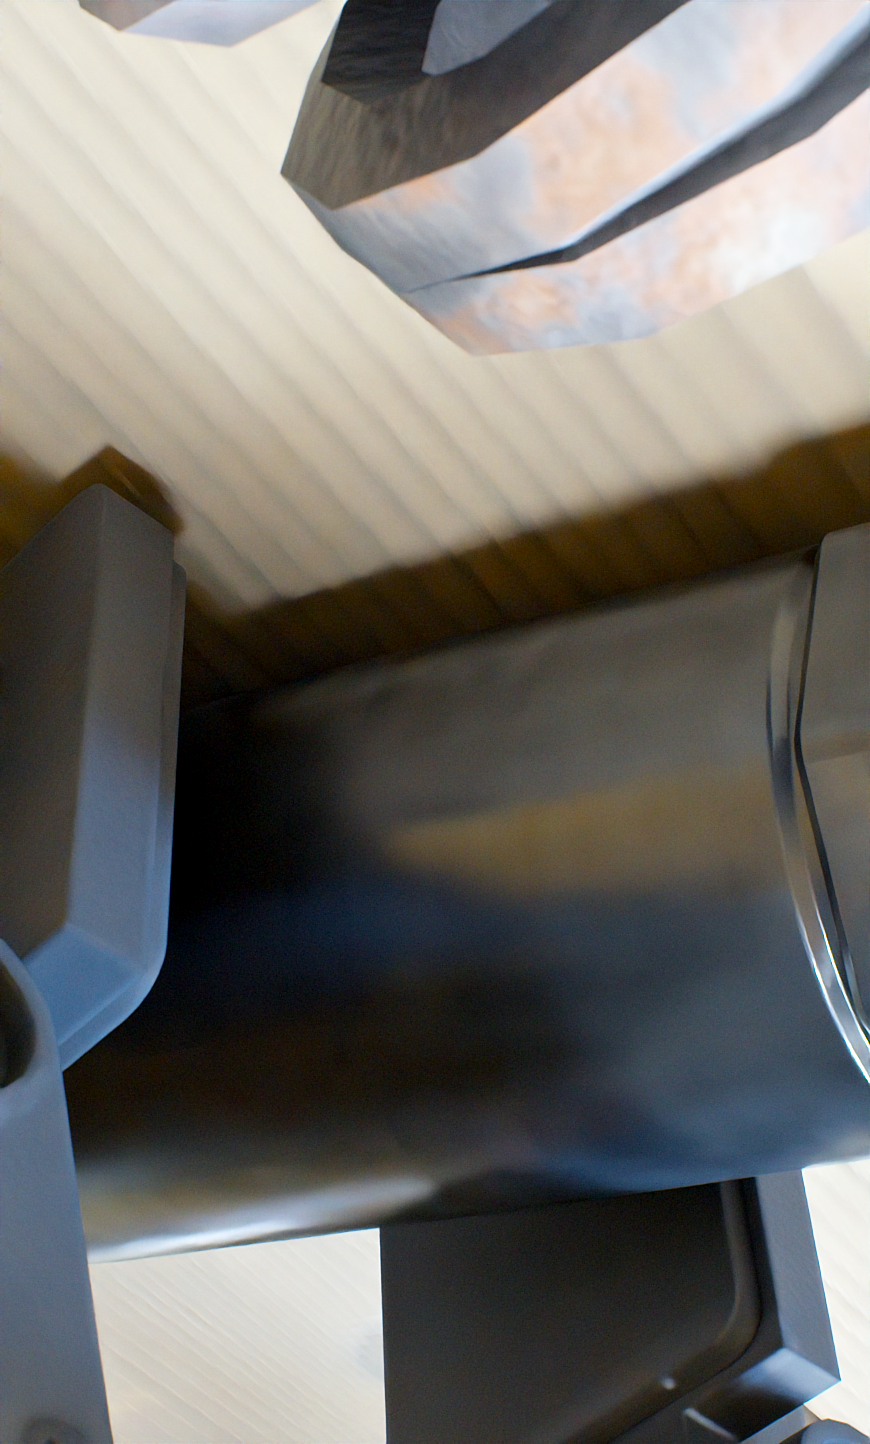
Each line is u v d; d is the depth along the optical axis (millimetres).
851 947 128
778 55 77
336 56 100
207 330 148
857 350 141
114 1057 151
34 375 154
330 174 92
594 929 135
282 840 146
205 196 141
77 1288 112
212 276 145
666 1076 137
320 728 150
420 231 88
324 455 154
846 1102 134
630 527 154
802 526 152
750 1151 140
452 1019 140
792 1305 150
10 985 122
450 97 85
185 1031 149
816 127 79
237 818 149
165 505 160
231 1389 260
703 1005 133
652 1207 159
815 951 130
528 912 137
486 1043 140
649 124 80
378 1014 142
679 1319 151
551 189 83
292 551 161
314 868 144
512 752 140
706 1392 149
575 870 136
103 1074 152
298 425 153
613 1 79
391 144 88
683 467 150
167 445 156
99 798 132
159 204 142
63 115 138
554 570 159
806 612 136
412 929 140
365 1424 261
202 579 165
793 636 135
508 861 138
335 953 143
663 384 145
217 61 133
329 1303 241
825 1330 151
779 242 83
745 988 132
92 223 144
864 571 134
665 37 78
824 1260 218
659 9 78
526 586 160
